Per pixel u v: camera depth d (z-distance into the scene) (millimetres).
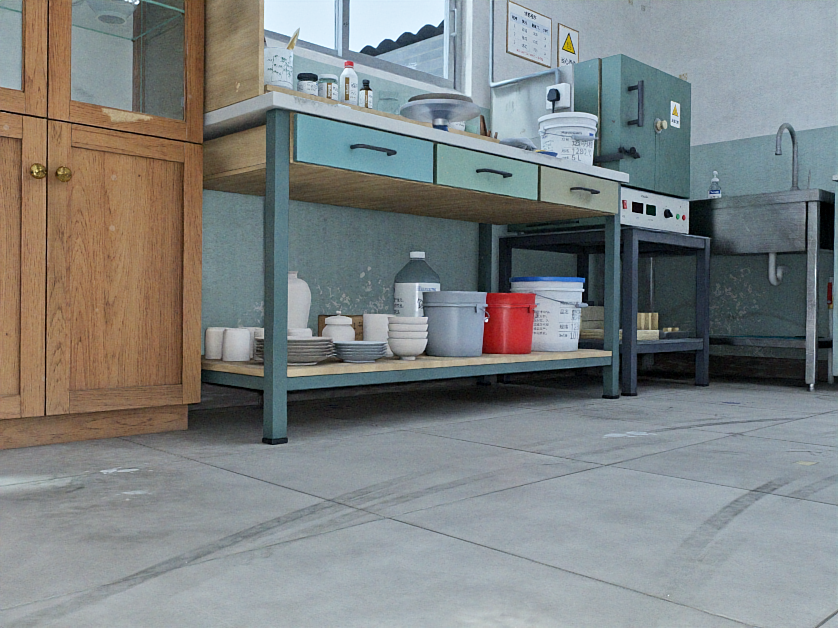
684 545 1073
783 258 3707
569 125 2738
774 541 1096
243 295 2502
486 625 796
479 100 3268
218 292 2440
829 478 1515
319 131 1871
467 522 1177
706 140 3978
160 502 1276
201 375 2054
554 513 1233
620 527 1158
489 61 3240
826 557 1028
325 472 1520
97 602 846
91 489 1360
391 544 1064
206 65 1990
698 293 3312
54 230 1741
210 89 1976
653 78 3136
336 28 2876
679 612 836
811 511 1263
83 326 1795
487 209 2670
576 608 844
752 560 1012
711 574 957
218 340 2170
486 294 2422
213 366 2005
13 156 1688
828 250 3332
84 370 1798
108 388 1837
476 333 2384
